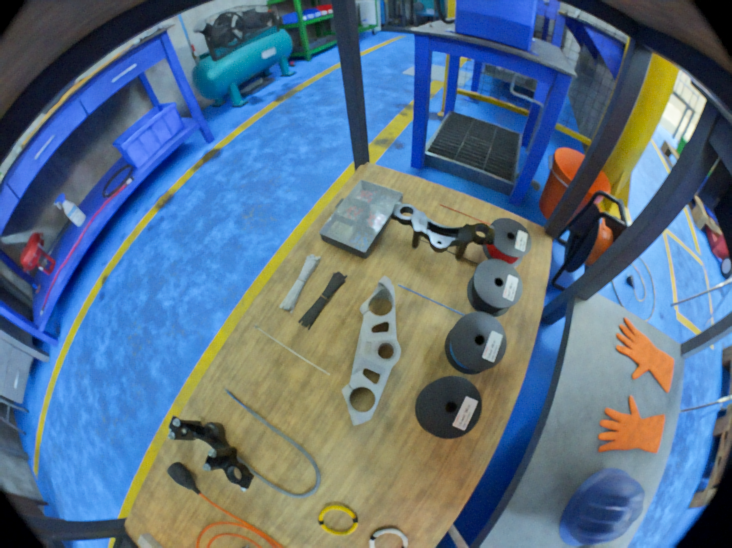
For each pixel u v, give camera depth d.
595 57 0.872
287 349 0.532
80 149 0.997
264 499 0.362
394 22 2.753
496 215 0.665
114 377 0.702
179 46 1.280
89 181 1.173
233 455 0.396
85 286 0.963
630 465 0.262
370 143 1.226
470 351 0.443
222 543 0.287
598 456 0.318
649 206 0.279
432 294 0.568
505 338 0.445
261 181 1.156
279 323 0.563
